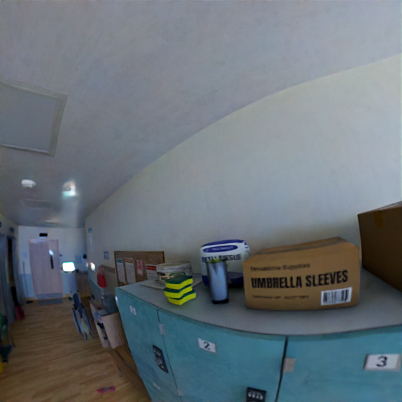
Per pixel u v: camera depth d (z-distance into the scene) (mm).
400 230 117
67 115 540
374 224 220
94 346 1530
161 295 527
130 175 1446
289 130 576
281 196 601
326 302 210
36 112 405
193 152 962
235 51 390
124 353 1164
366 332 86
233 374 214
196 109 743
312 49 286
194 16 236
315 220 497
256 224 668
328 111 435
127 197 1539
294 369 140
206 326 289
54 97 390
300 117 534
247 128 722
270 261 320
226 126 809
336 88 378
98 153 970
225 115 808
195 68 481
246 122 726
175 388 323
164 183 1129
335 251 224
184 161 1009
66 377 680
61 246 3954
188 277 504
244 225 707
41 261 3203
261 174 667
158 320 393
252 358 200
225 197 787
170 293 443
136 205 1388
